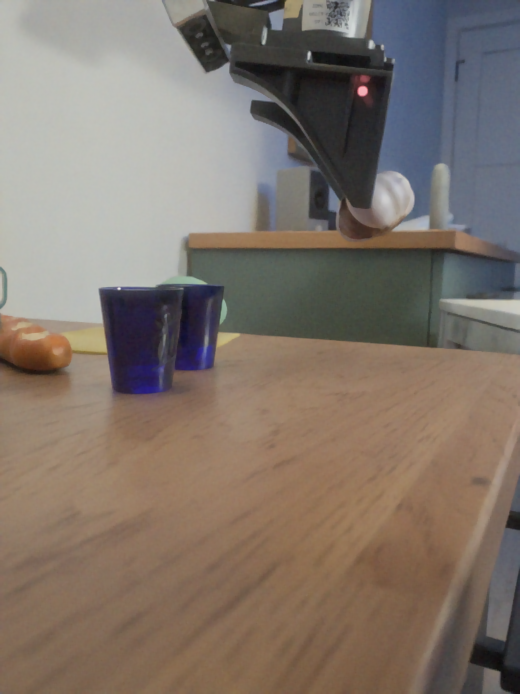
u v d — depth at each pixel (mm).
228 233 1144
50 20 867
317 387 367
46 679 105
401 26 2444
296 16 399
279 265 1117
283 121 462
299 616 125
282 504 184
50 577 139
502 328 651
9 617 123
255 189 1450
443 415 302
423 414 303
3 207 819
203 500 186
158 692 102
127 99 1024
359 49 382
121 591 133
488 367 456
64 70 897
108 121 987
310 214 1370
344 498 190
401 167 2602
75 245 942
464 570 147
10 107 818
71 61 907
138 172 1063
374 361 475
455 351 543
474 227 3239
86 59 934
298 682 105
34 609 126
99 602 129
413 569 146
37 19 846
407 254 1010
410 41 2581
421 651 114
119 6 990
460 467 222
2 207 818
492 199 3185
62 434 256
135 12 1026
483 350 707
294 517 175
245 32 415
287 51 371
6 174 820
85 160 948
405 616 126
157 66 1088
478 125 3178
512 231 3158
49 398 324
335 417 294
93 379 379
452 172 3251
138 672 107
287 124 461
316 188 1375
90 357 469
